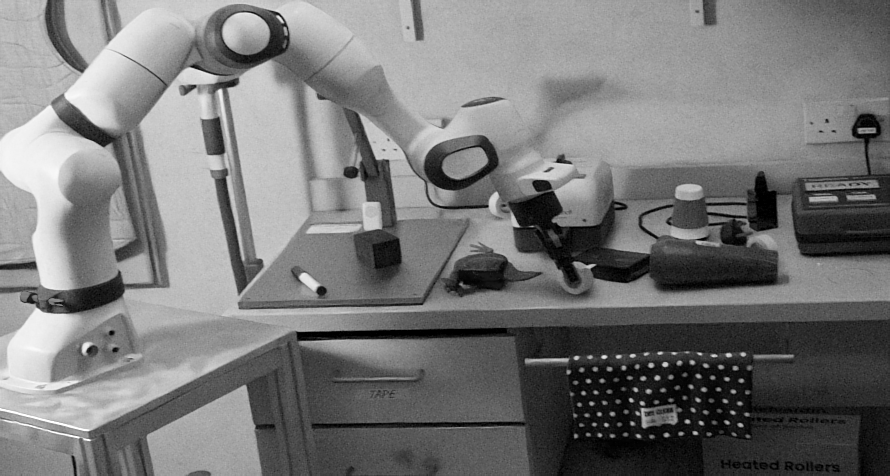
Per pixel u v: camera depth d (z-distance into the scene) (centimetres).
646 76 311.6
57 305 245.7
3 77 322.4
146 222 337.6
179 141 332.5
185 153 333.3
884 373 325.9
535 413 288.1
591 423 266.6
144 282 340.5
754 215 293.5
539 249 292.6
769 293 264.1
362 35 317.9
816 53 304.7
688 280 267.5
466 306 270.7
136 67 242.9
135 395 238.5
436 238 302.0
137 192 334.5
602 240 291.3
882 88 305.1
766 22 304.1
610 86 313.5
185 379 242.7
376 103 265.6
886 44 302.0
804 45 304.5
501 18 312.1
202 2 320.8
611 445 313.9
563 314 266.8
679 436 265.1
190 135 331.6
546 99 316.6
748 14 304.1
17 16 317.2
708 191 315.7
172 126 331.6
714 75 309.4
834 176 292.6
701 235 289.6
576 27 310.4
